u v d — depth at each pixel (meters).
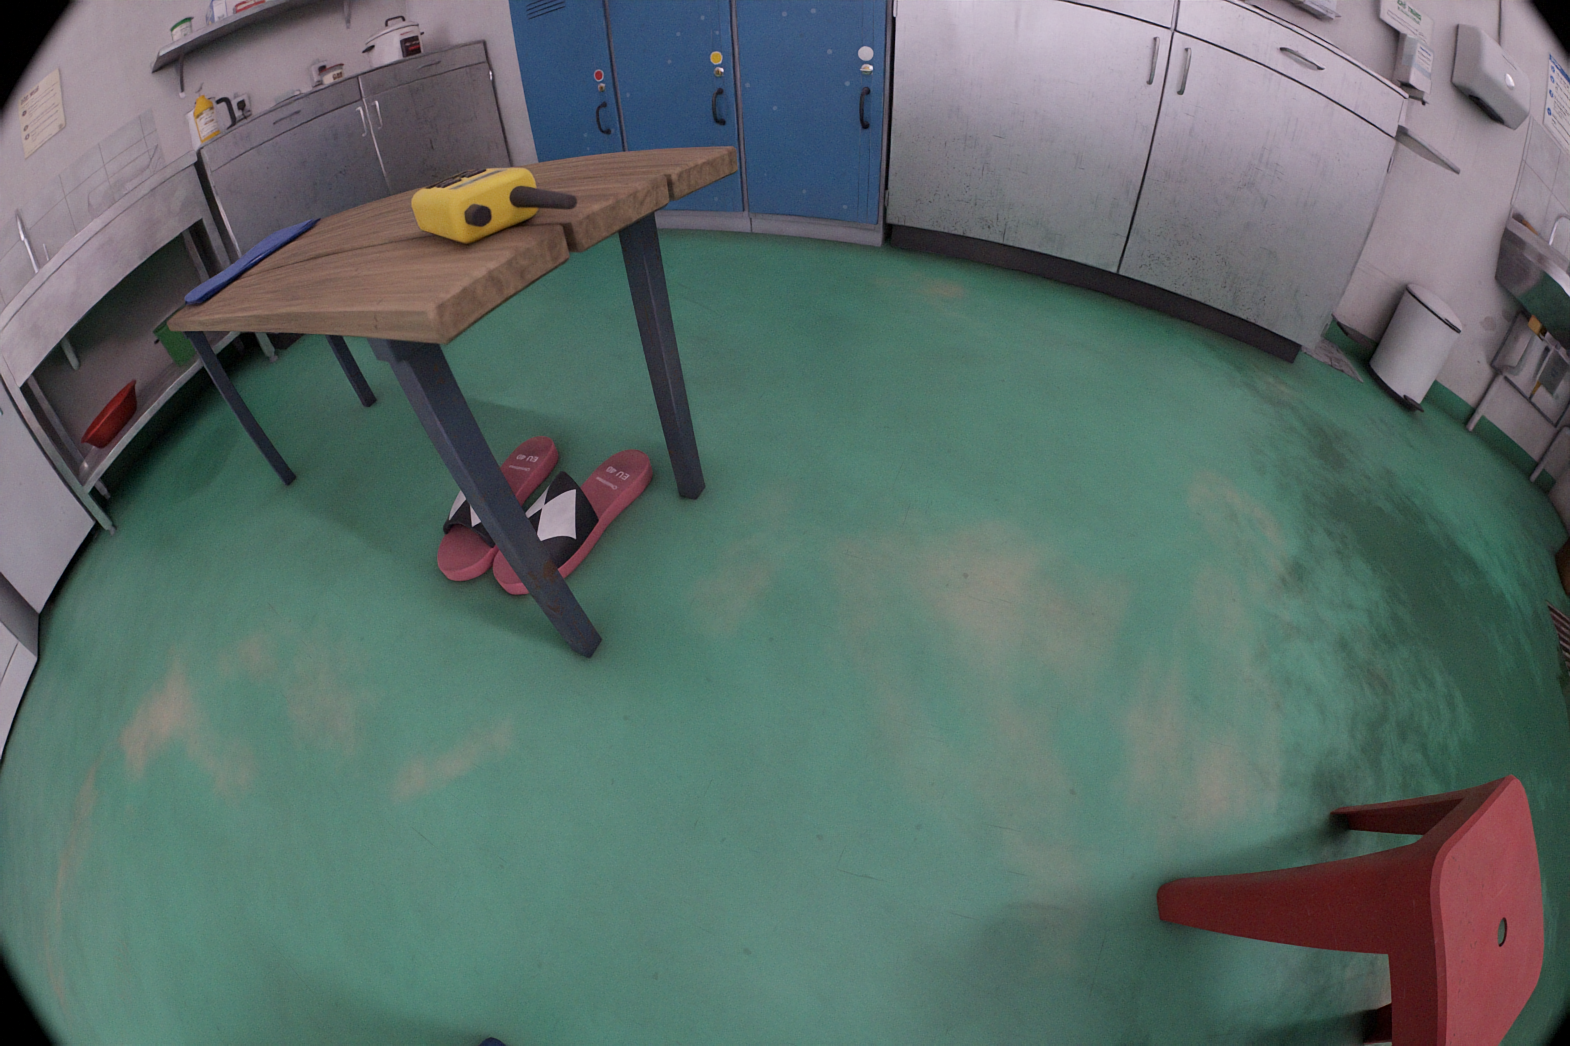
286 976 0.269
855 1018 0.331
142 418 0.776
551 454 0.751
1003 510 0.693
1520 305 0.540
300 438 0.889
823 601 0.607
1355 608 0.552
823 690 0.536
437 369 0.286
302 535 0.692
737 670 0.553
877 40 0.883
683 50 1.014
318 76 1.069
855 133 1.086
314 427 0.911
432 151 1.475
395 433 0.859
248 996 0.229
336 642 0.561
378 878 0.377
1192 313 1.108
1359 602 0.558
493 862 0.409
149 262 0.784
